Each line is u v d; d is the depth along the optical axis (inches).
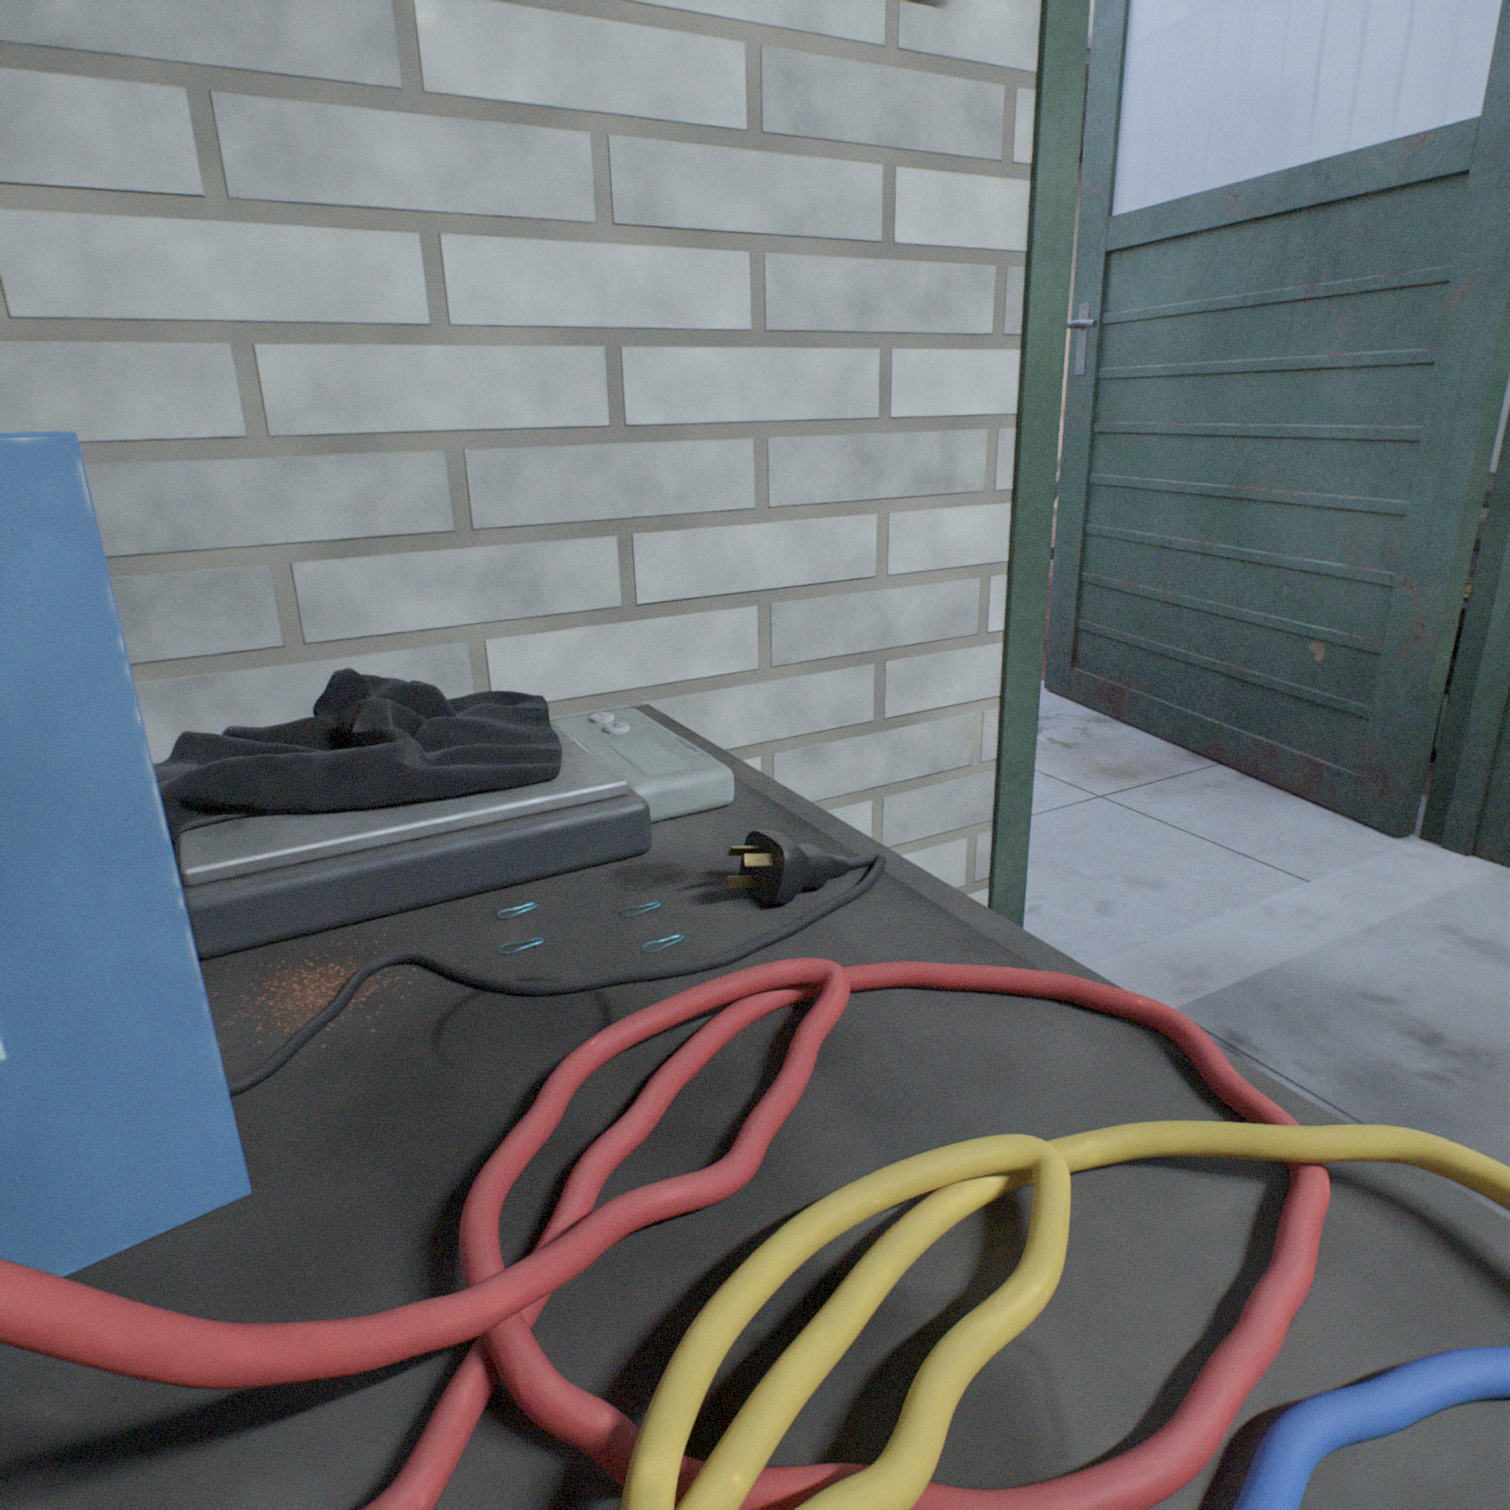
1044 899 70.78
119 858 11.26
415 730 25.11
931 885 21.28
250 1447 9.99
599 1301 11.54
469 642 32.33
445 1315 9.49
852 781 41.63
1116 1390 10.38
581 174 30.12
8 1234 11.47
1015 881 47.77
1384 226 74.05
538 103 29.03
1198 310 91.60
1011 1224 12.49
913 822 43.94
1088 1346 10.87
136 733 11.07
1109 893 71.43
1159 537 100.02
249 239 26.57
